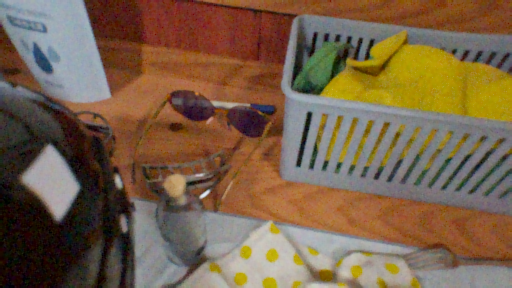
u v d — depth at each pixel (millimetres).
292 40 360
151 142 422
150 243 326
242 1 425
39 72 440
